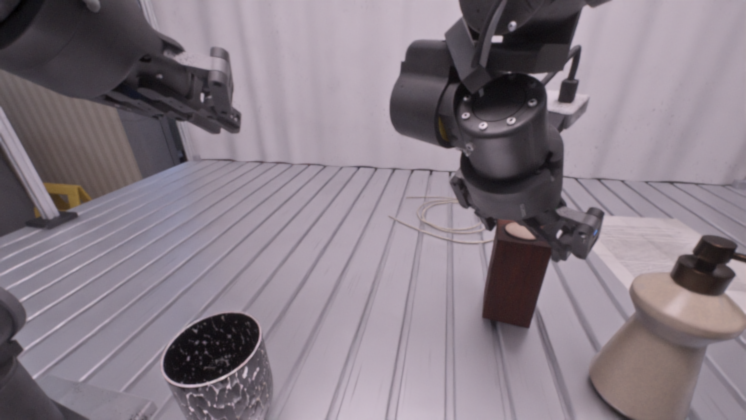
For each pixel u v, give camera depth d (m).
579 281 0.455
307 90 0.892
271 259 0.523
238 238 0.587
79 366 0.346
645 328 0.258
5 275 0.499
